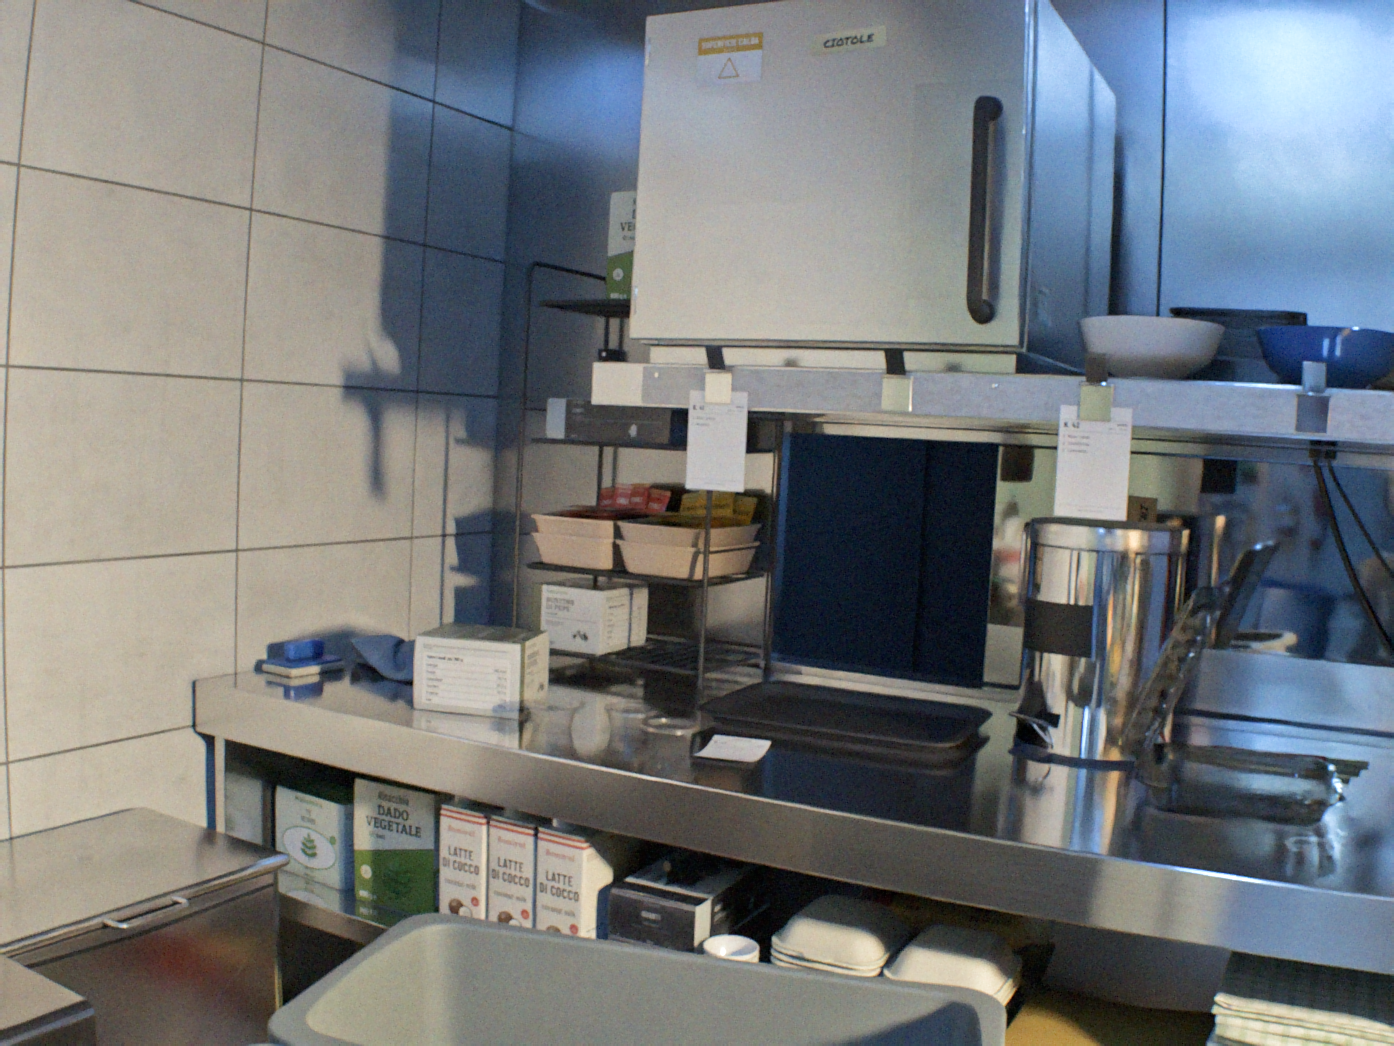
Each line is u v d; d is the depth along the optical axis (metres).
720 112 1.503
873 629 3.203
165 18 1.647
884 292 1.419
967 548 3.106
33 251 1.512
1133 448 1.874
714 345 1.437
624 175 2.259
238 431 1.851
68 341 1.574
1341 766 1.563
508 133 2.358
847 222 1.435
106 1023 1.321
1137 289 1.859
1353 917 1.101
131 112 1.619
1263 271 1.772
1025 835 1.273
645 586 2.151
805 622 3.288
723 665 2.009
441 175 2.202
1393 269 1.685
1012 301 1.352
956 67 1.367
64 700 1.608
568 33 2.303
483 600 2.414
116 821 1.623
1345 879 1.137
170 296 1.715
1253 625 1.806
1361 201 1.700
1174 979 1.615
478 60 2.258
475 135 2.274
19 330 1.506
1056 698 1.600
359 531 2.100
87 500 1.622
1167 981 1.608
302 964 1.967
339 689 1.803
